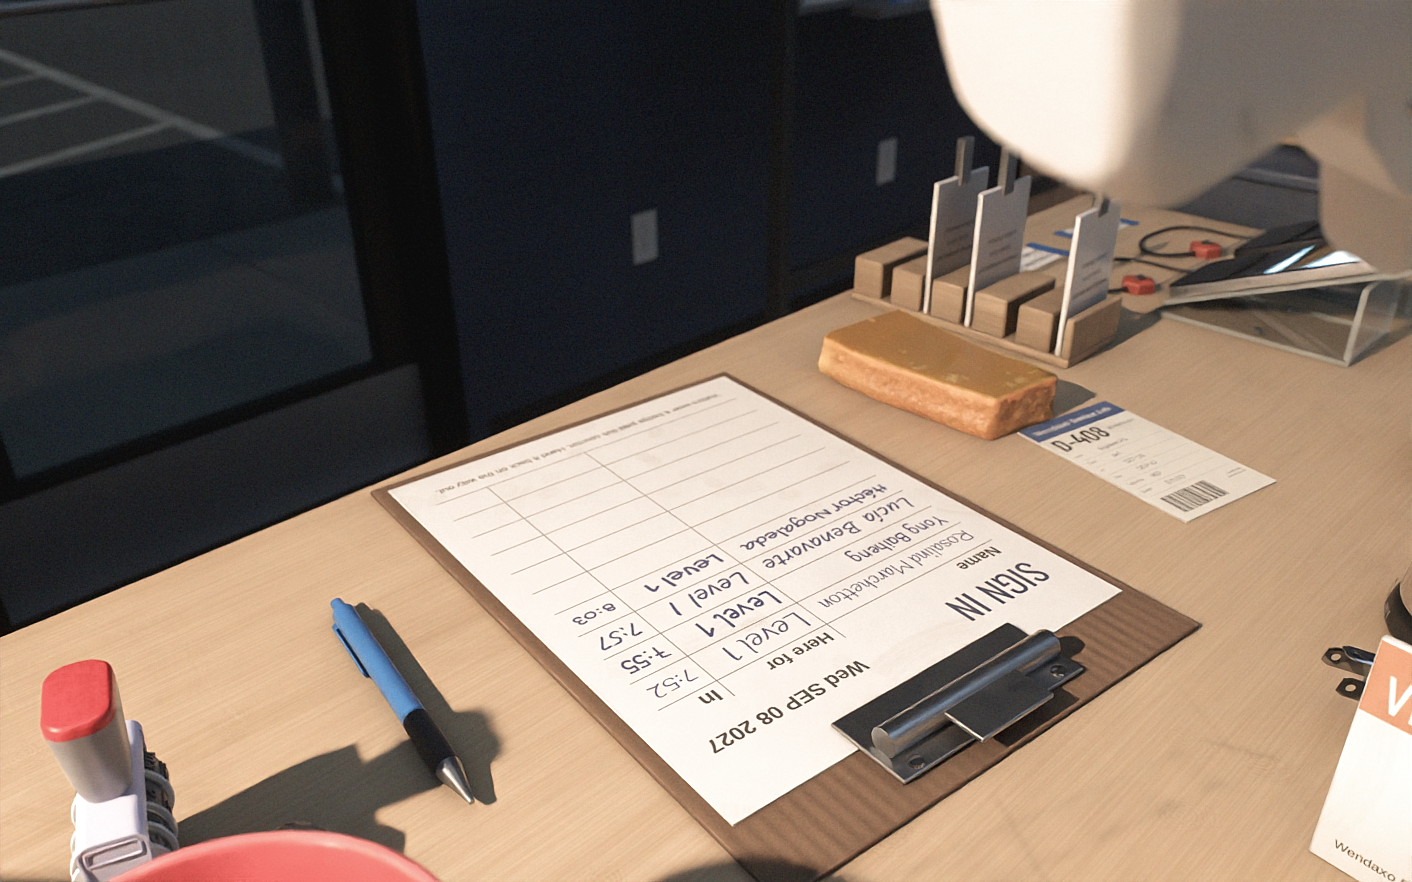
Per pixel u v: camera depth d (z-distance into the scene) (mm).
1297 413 652
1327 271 690
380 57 2126
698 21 2551
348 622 478
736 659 463
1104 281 722
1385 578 512
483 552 533
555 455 612
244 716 444
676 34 2520
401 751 426
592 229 2544
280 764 421
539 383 2591
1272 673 457
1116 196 146
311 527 561
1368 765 353
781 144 2161
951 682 433
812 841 382
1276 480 588
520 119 2313
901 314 719
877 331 698
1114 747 423
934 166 3374
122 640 486
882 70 3056
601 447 619
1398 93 160
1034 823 392
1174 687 451
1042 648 449
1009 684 432
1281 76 140
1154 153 138
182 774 417
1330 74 142
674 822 394
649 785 409
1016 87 147
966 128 3422
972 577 510
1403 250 183
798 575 513
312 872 267
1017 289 738
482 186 2305
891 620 484
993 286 743
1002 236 741
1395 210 180
